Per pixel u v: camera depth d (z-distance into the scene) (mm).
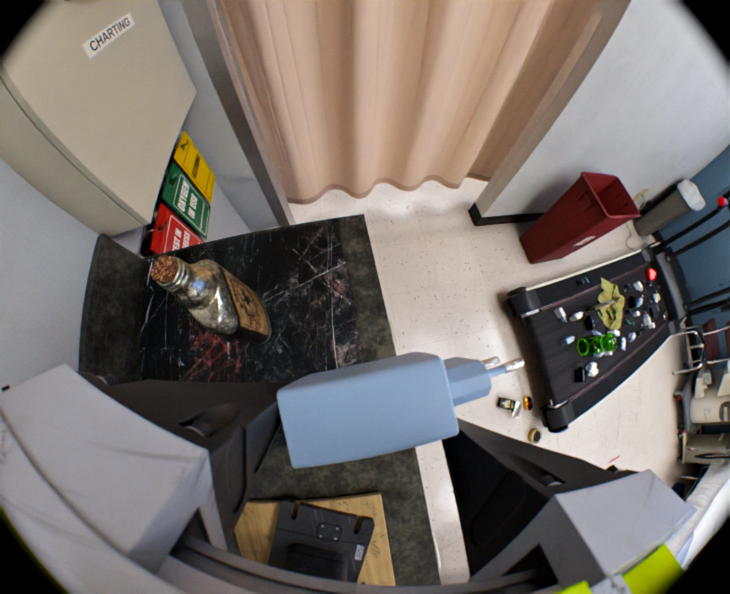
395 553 236
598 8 262
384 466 282
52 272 180
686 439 922
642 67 346
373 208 1485
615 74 427
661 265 1195
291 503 243
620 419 1069
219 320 201
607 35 307
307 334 335
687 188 927
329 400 68
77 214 217
